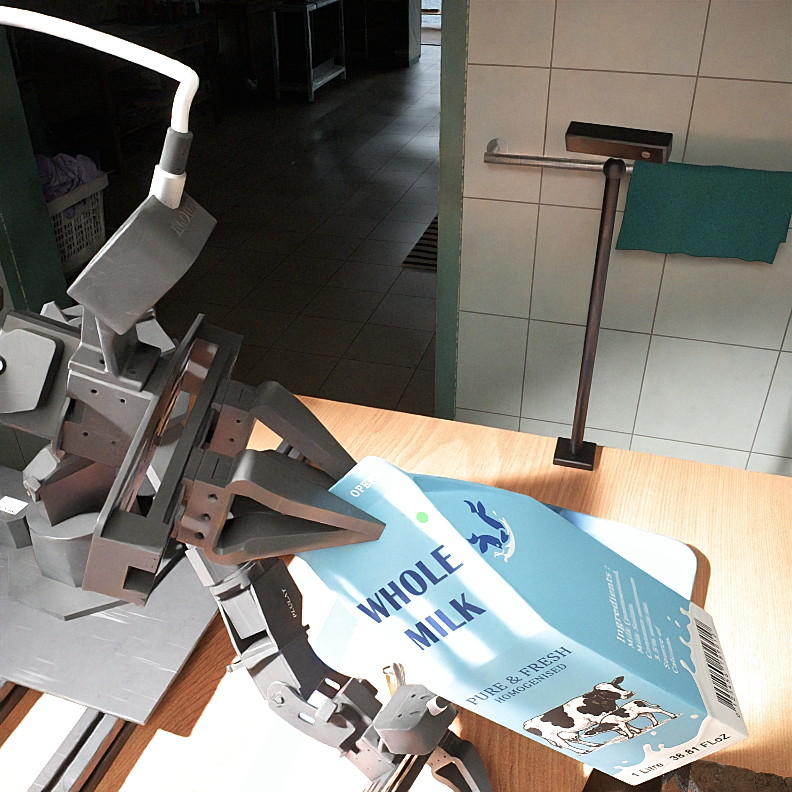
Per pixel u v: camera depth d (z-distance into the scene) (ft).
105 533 0.891
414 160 17.123
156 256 0.861
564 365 5.421
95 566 0.915
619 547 3.309
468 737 2.568
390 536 1.168
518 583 1.152
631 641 1.260
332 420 4.152
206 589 2.937
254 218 14.097
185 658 2.668
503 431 4.053
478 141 4.763
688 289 4.880
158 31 16.781
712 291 4.842
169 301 11.214
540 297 5.200
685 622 1.432
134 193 15.442
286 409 1.161
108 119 15.887
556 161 4.459
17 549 3.078
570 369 5.424
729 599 3.061
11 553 3.059
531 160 4.494
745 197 4.251
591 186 4.713
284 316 10.766
